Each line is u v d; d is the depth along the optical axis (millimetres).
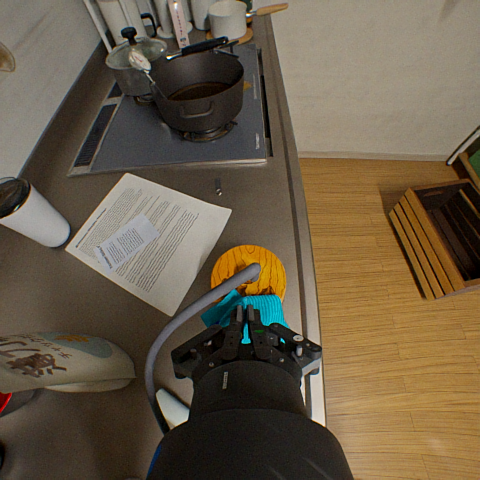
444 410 958
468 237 1178
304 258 416
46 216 401
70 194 529
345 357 1096
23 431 327
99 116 641
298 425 94
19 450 318
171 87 539
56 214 429
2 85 477
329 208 1457
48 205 408
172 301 404
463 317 1118
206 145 542
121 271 433
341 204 1464
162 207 488
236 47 761
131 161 540
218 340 231
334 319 1179
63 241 460
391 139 1457
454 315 1126
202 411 121
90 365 256
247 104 602
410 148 1509
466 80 1113
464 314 1123
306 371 186
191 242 449
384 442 926
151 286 417
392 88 1158
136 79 546
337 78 1135
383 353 1084
